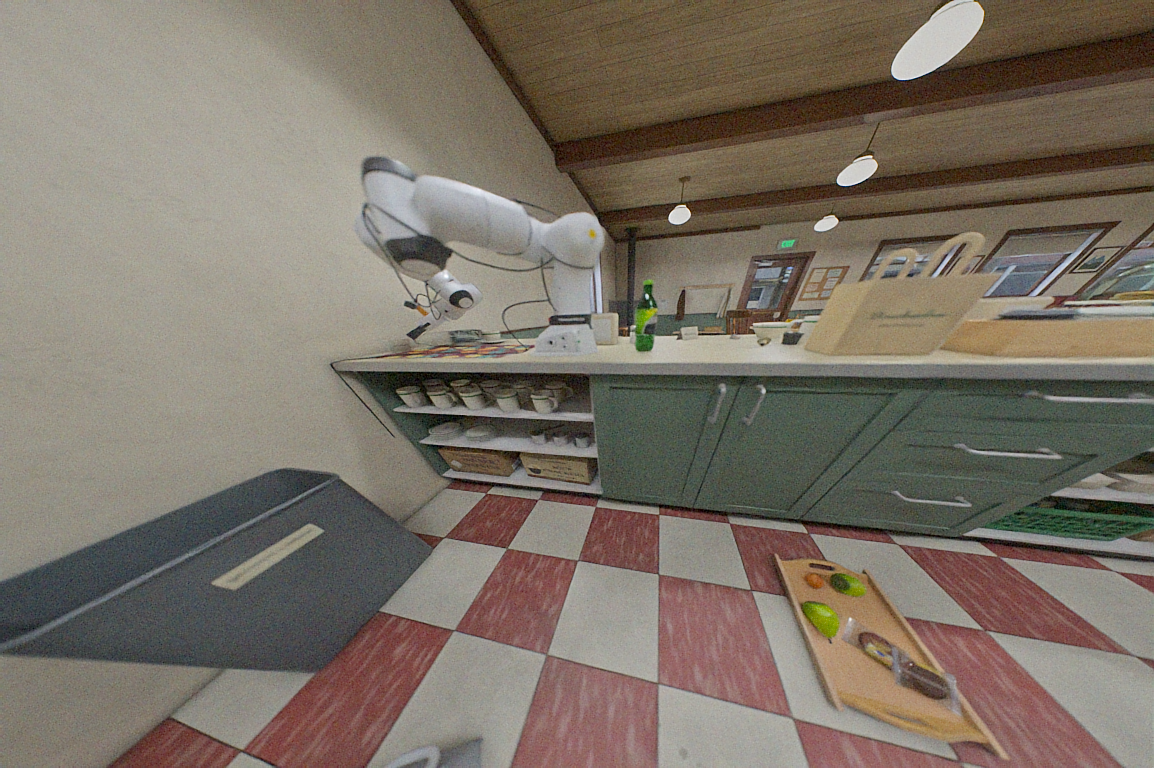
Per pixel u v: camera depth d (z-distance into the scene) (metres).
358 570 0.702
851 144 2.239
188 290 0.548
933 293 0.472
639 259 5.038
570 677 0.614
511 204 0.472
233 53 0.573
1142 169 2.906
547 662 0.642
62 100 0.419
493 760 0.503
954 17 0.979
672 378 0.625
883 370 0.503
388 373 0.953
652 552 0.923
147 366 0.512
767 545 0.933
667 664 0.630
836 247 4.379
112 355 0.478
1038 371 0.455
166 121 0.506
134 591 0.389
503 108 1.459
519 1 1.129
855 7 1.202
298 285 0.713
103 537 0.487
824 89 1.654
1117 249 3.804
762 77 1.550
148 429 0.520
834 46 1.380
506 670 0.631
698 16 1.213
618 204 3.298
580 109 1.739
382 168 0.415
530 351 0.828
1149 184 3.321
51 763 0.462
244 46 0.586
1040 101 1.828
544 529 1.041
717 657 0.639
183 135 0.525
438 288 0.797
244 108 0.594
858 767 0.480
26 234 0.405
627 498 1.050
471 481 1.343
